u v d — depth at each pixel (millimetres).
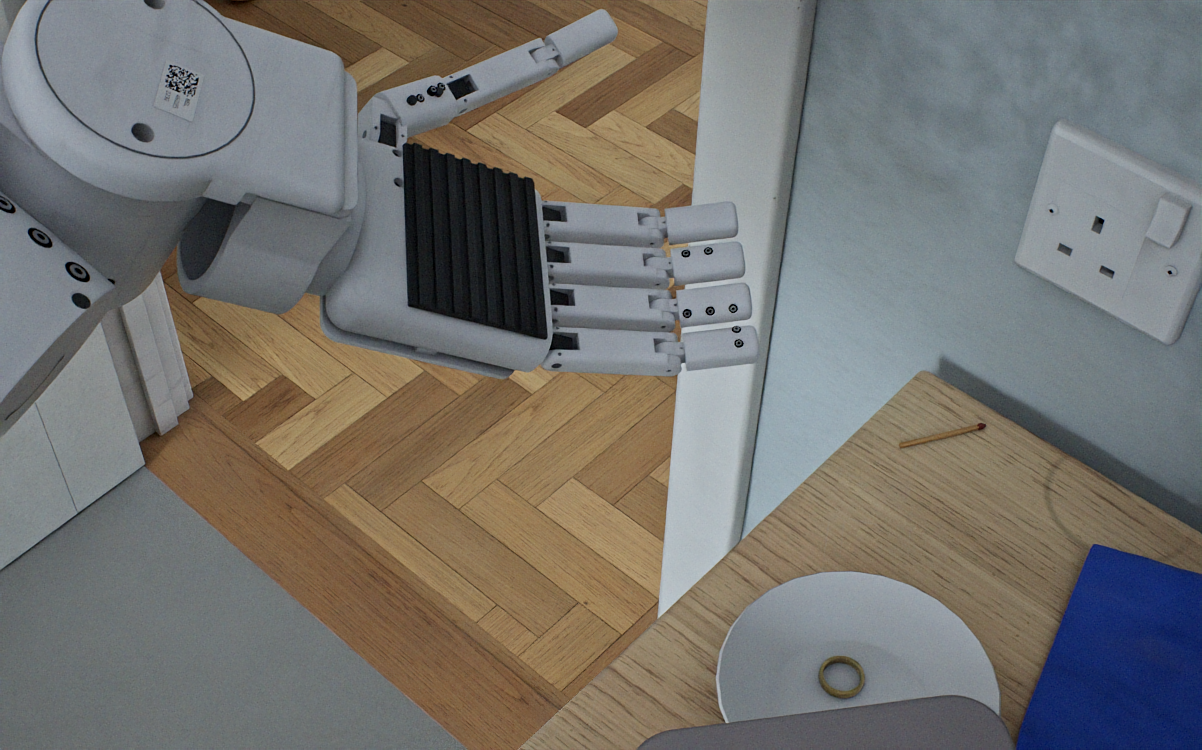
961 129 701
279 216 484
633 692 645
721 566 692
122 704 1708
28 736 1677
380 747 1674
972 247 737
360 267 525
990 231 723
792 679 644
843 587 661
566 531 1888
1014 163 690
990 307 751
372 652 1760
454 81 603
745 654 640
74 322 426
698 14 2698
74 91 439
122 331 1853
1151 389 706
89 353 1765
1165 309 664
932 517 712
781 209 806
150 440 1985
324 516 1902
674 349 583
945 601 679
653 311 587
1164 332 672
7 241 424
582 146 2429
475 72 607
